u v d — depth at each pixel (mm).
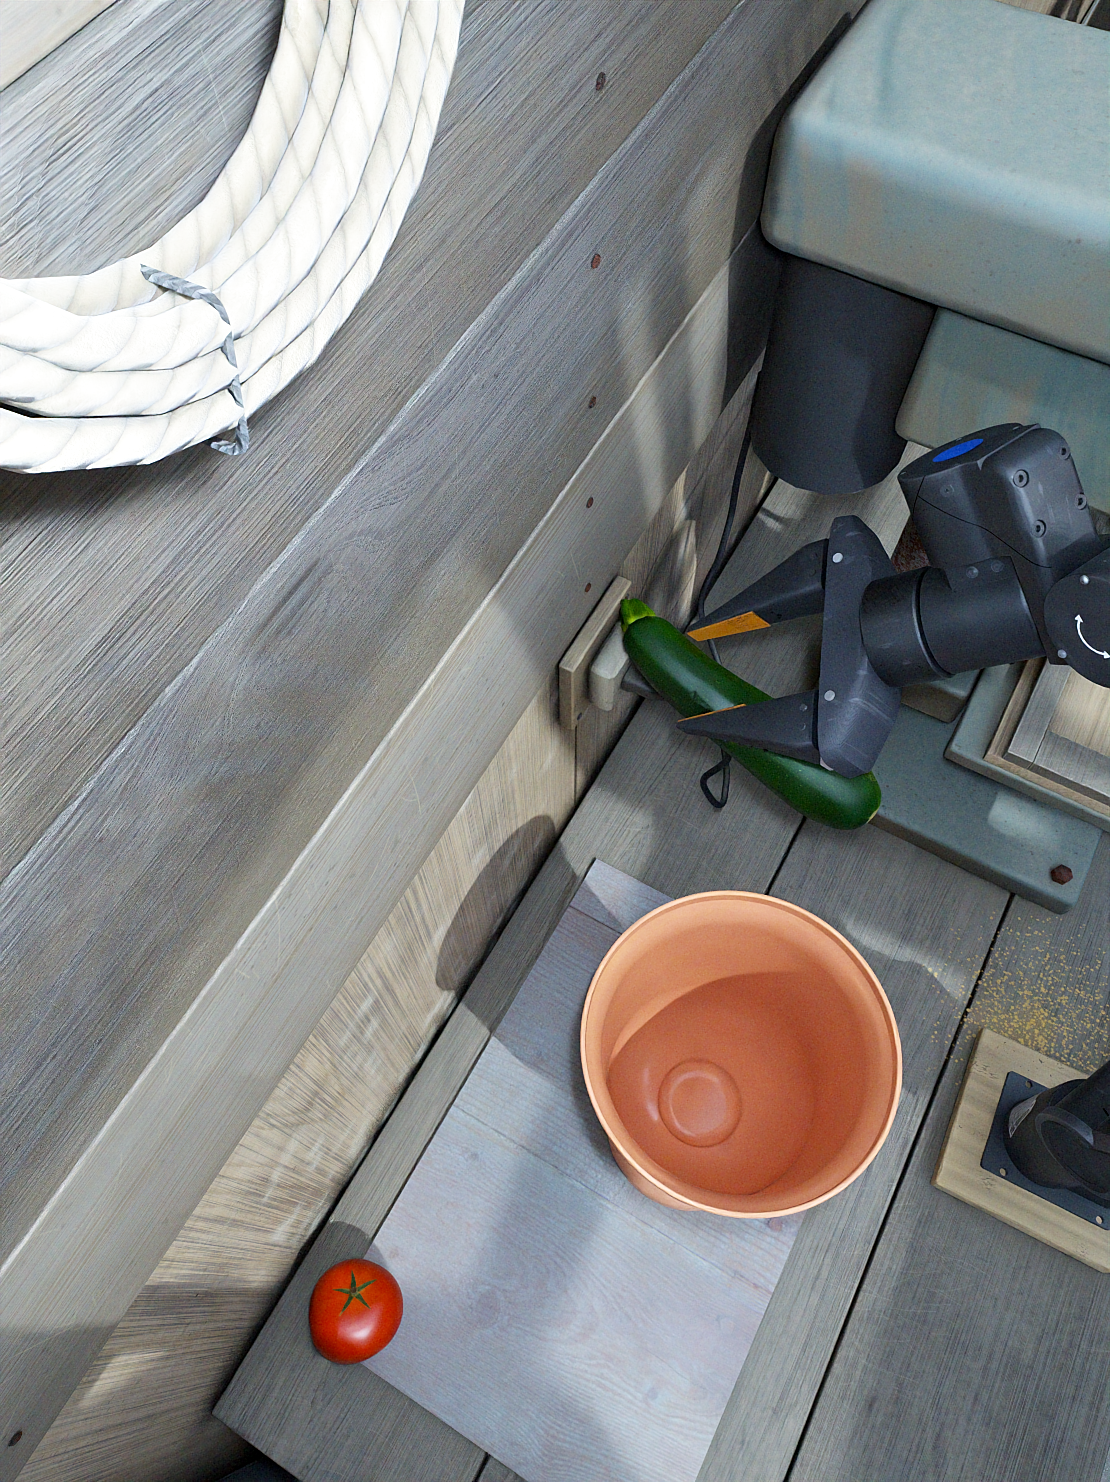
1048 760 768
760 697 653
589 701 766
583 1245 801
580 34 340
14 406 149
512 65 314
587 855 946
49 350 146
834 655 571
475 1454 747
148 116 209
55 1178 369
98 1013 344
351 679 399
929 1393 760
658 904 920
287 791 393
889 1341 774
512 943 911
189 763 326
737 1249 798
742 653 1039
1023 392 566
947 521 501
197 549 282
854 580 579
